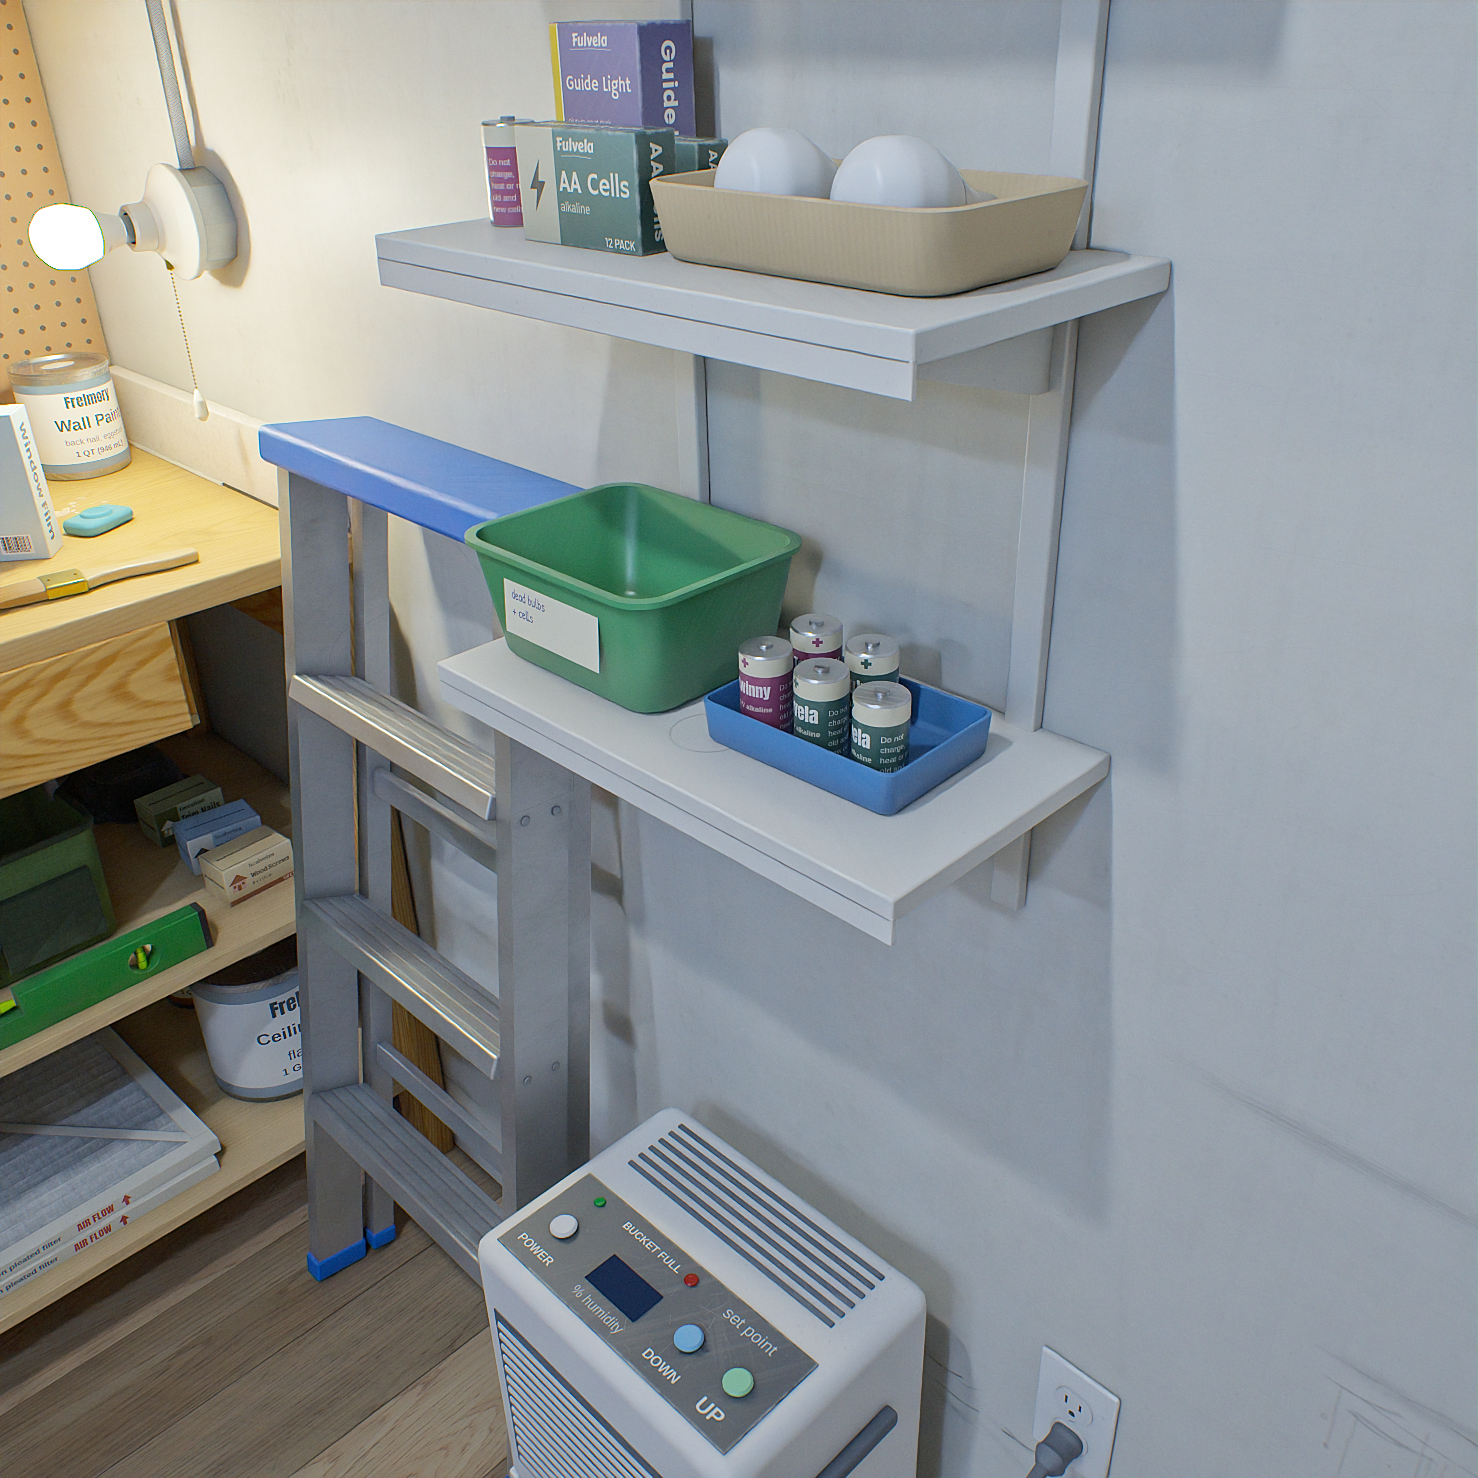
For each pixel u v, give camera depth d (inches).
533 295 28.93
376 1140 58.81
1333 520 26.71
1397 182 23.74
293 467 47.80
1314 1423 35.72
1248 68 24.83
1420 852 27.88
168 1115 65.91
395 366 49.71
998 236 24.30
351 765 56.11
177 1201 62.88
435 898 64.18
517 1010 46.87
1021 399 30.88
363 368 51.41
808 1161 48.91
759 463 37.78
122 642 50.60
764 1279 42.63
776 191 26.31
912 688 33.59
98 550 55.45
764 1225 44.49
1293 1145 32.93
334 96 46.30
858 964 42.68
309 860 56.34
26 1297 58.42
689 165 29.80
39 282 65.36
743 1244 43.84
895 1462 44.55
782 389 36.14
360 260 48.84
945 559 34.19
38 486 54.01
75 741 50.57
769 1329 40.95
